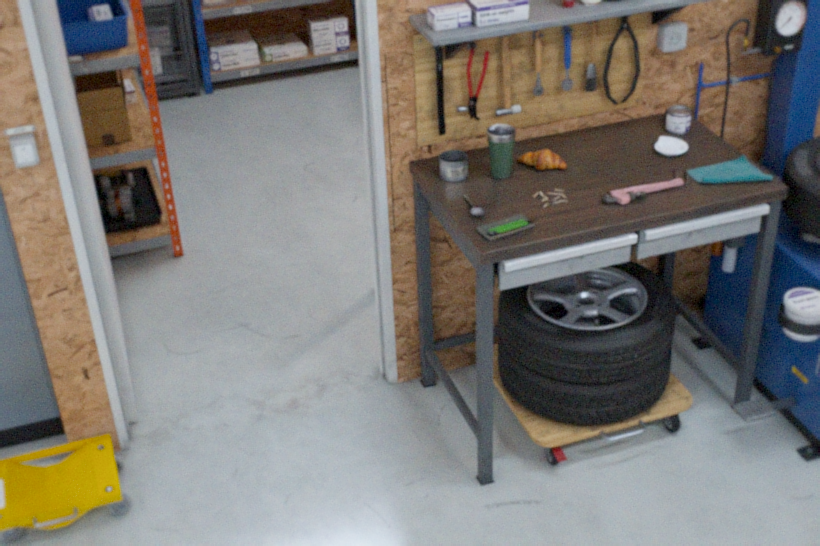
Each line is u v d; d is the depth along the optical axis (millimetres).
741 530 3472
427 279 3868
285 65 6452
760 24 3719
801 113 3923
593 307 3716
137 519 3590
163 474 3762
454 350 4146
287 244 4977
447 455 3797
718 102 3986
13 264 3567
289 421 3970
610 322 3971
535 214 3359
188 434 3928
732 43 3880
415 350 4084
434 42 3253
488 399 3493
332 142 5814
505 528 3509
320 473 3743
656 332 3582
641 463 3736
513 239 3243
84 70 4048
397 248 3835
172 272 4813
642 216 3330
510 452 3800
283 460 3801
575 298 3765
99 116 4594
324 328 4435
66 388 3671
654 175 3540
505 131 3541
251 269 4814
